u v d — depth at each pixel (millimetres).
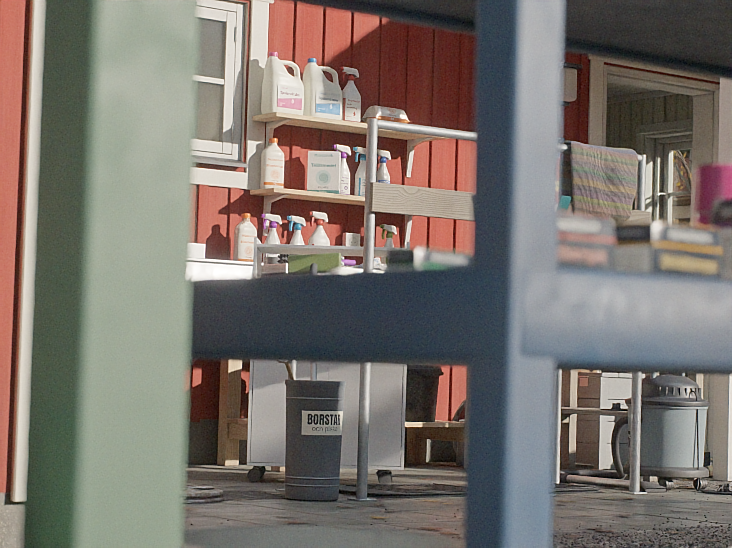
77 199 703
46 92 730
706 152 10056
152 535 710
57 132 720
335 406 5954
